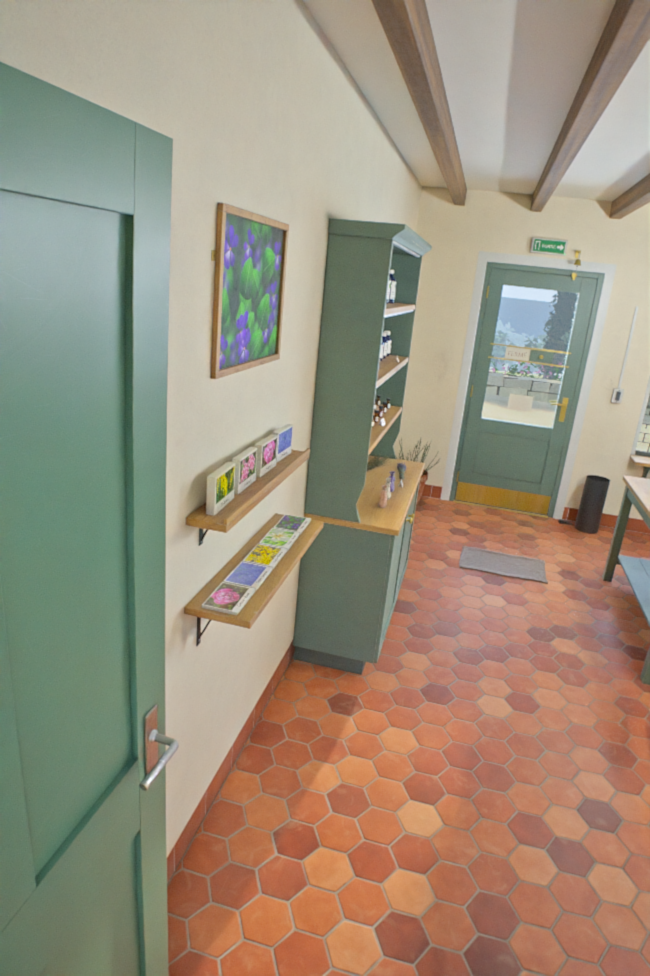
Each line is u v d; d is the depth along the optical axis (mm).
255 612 1729
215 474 1654
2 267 653
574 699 3070
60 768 921
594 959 1809
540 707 2991
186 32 1229
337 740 2656
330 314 2628
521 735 2783
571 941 1862
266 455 2030
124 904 1216
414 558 4522
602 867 2133
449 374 5495
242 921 1848
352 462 2795
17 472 733
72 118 693
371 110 2918
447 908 1946
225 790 2338
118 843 1119
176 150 1279
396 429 3904
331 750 2595
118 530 977
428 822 2275
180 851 2013
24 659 801
